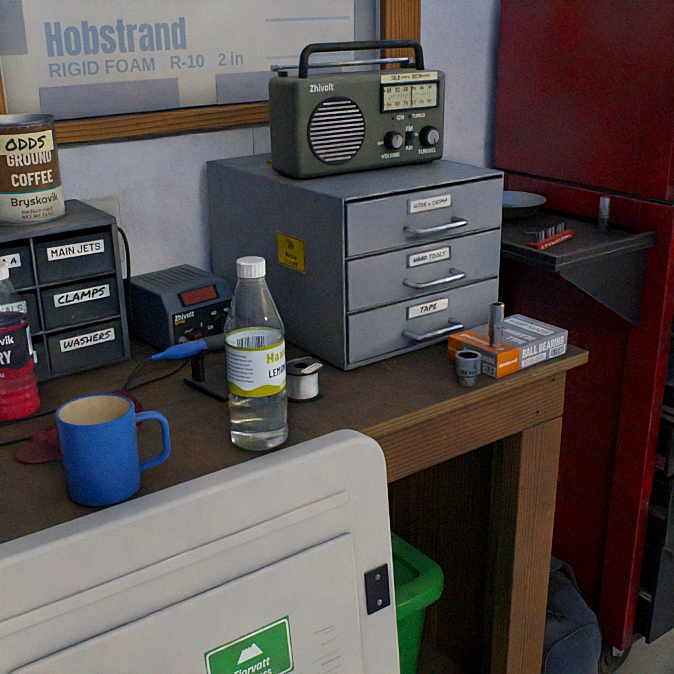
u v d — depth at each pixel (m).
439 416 1.220
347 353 1.267
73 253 1.240
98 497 0.942
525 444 1.349
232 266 1.481
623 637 1.853
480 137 1.882
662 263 1.577
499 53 1.790
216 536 0.972
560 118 1.702
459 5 1.751
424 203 1.265
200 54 1.478
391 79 1.322
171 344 1.331
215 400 1.197
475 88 1.836
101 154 1.416
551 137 1.730
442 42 1.752
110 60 1.394
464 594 1.696
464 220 1.282
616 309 1.589
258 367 1.015
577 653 1.760
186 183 1.517
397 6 1.644
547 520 1.440
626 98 1.573
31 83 1.334
